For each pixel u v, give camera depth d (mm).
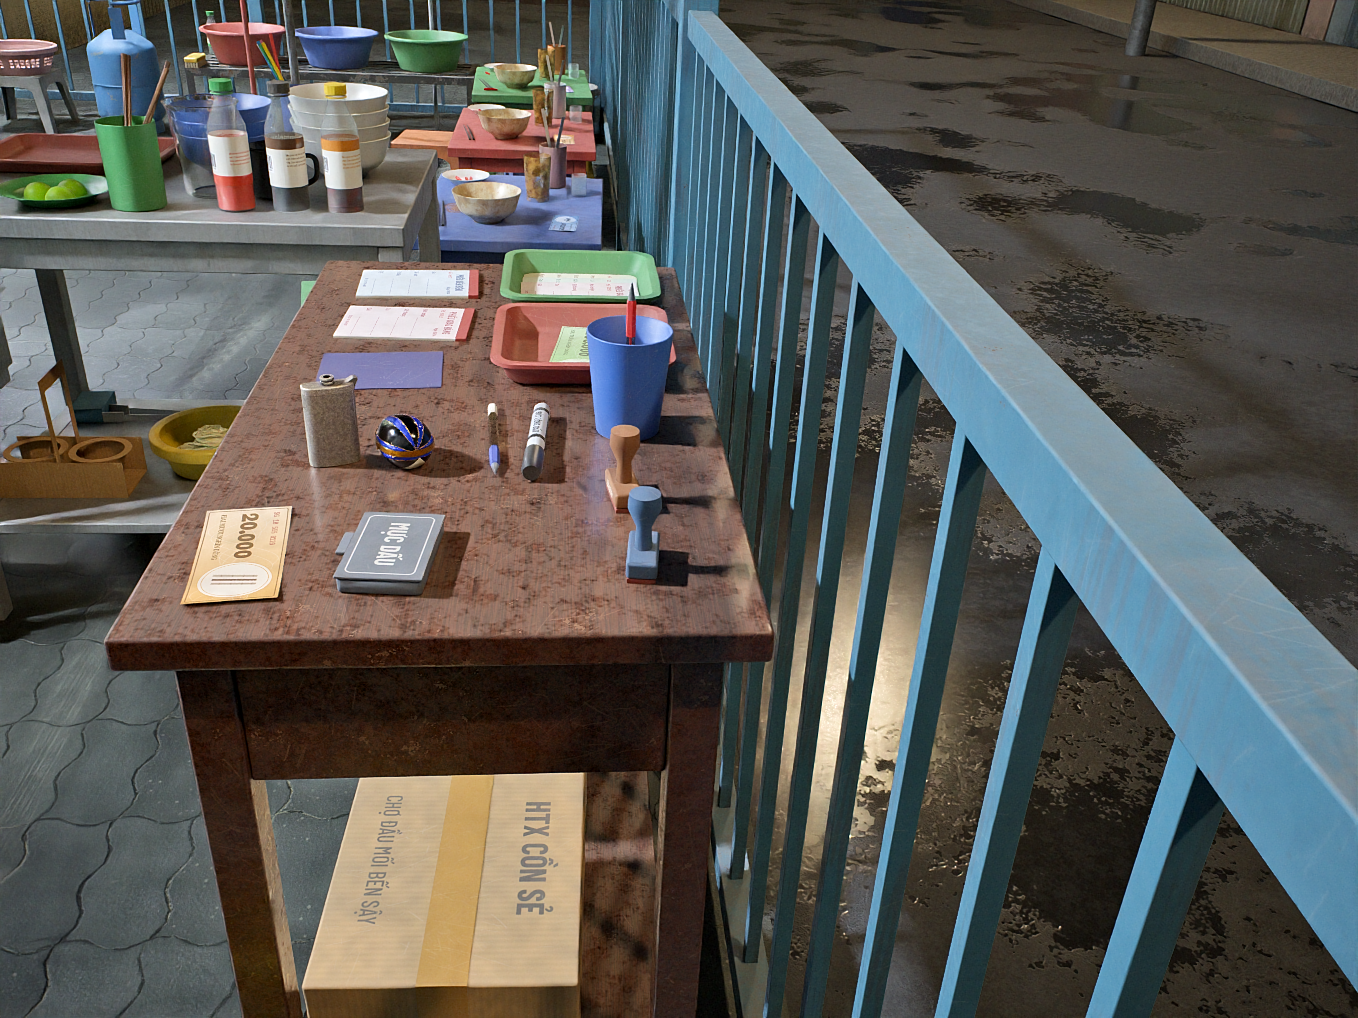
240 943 975
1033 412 515
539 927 1166
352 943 1139
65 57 5768
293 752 891
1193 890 424
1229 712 353
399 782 1338
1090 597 446
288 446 1052
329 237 1828
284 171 1823
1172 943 437
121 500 2119
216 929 1540
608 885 1453
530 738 904
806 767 1069
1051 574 510
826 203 893
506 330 1267
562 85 4042
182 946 1514
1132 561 413
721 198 1591
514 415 1133
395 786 1332
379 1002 1110
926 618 686
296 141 1813
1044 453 488
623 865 1483
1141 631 406
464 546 914
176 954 1503
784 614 1143
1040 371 559
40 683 1968
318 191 1989
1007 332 605
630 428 962
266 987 1003
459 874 1221
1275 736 330
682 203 2032
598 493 1001
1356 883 297
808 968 1020
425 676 867
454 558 898
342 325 1316
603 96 6044
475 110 4043
